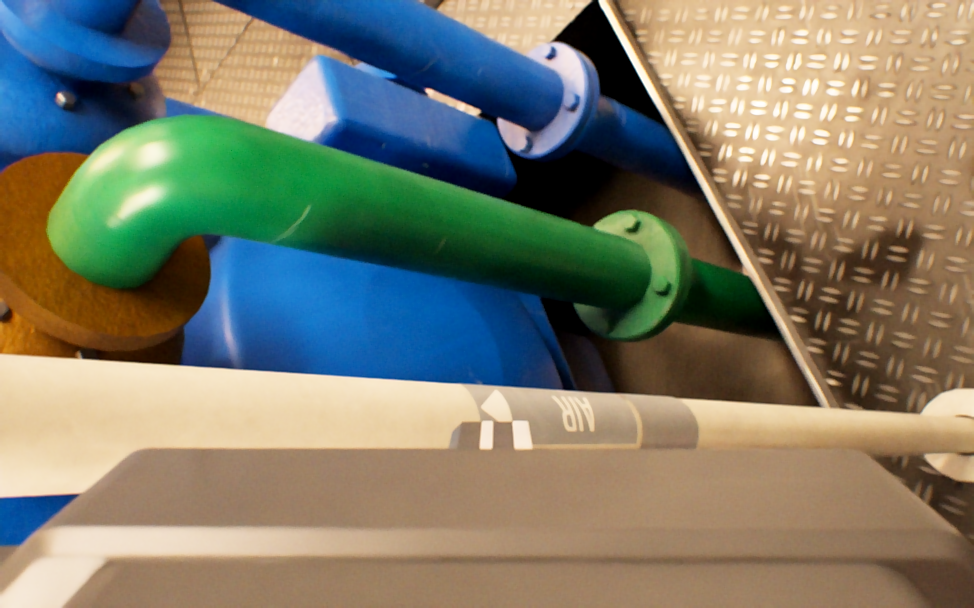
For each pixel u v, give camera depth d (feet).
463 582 0.252
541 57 3.383
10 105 2.227
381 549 0.265
